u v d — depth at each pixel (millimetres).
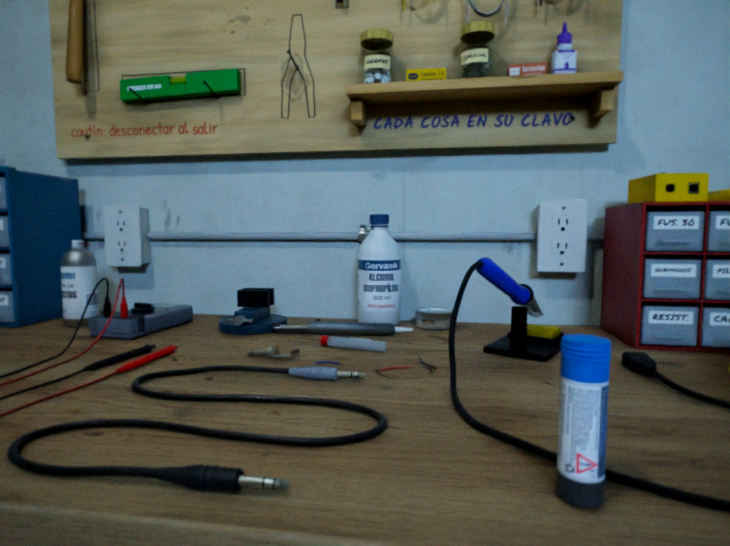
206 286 907
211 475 275
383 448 334
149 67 856
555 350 586
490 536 238
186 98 850
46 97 928
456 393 420
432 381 486
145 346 596
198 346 635
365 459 318
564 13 739
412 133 791
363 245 764
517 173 798
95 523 256
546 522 249
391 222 839
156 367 536
